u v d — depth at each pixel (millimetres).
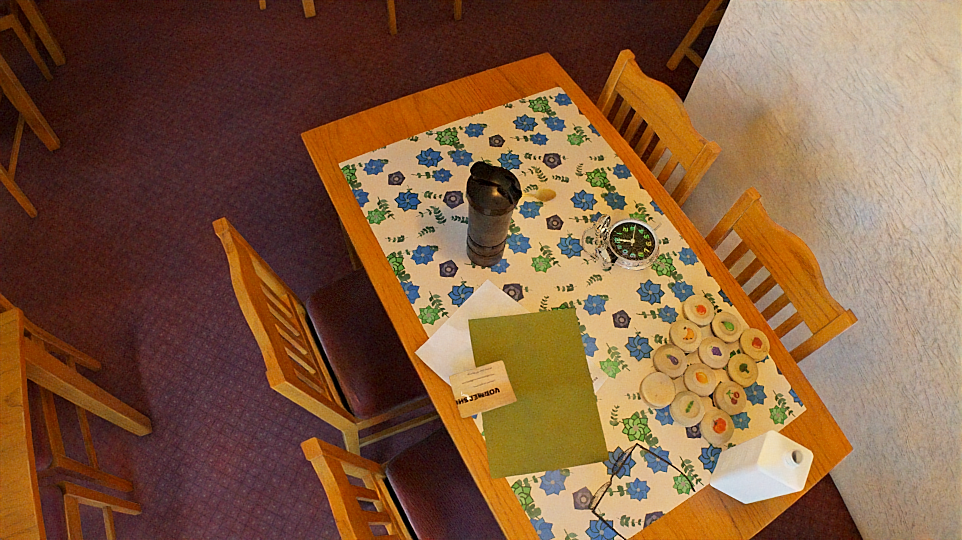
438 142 1261
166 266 1877
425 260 1114
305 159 2139
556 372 1022
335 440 1648
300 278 1896
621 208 1210
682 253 1167
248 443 1618
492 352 1031
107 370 1677
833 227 1409
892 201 1199
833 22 1178
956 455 1175
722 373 1043
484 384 997
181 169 2081
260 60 2396
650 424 987
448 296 1081
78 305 1774
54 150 2094
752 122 1571
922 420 1267
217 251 1921
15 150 1840
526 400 992
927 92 1011
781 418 1006
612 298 1104
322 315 1354
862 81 1165
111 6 2581
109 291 1812
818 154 1378
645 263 1105
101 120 2185
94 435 1570
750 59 1484
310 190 2071
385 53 2457
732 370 1027
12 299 1757
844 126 1265
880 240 1268
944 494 1230
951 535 1224
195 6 2580
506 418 975
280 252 1937
